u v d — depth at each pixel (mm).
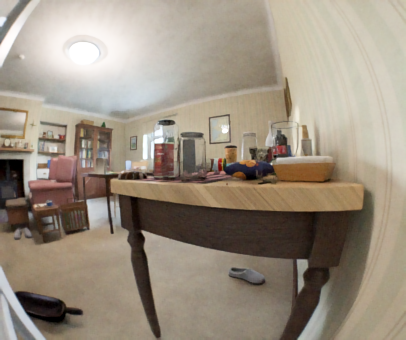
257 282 848
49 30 878
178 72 2507
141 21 1277
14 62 965
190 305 706
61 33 1028
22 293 316
